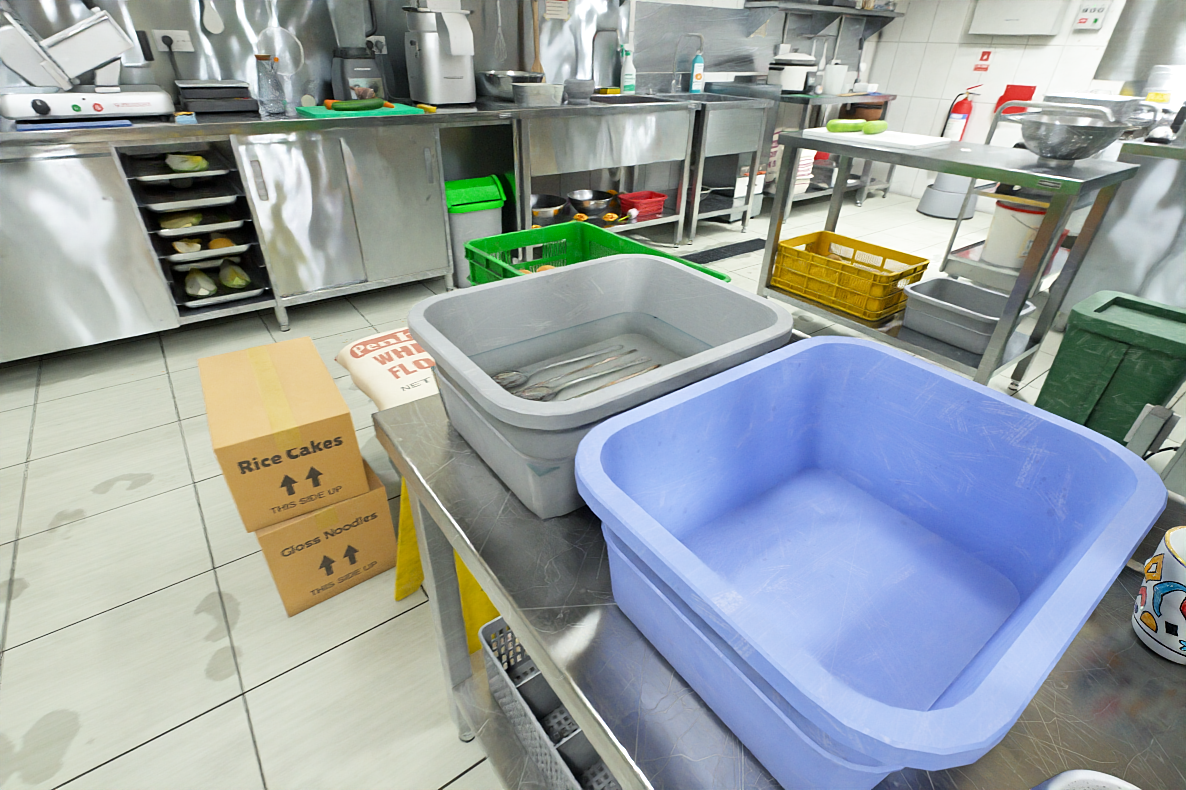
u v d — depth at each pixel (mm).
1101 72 4005
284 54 2632
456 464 641
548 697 922
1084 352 1786
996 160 1851
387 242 2639
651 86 3879
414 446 667
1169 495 504
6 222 1872
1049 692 430
